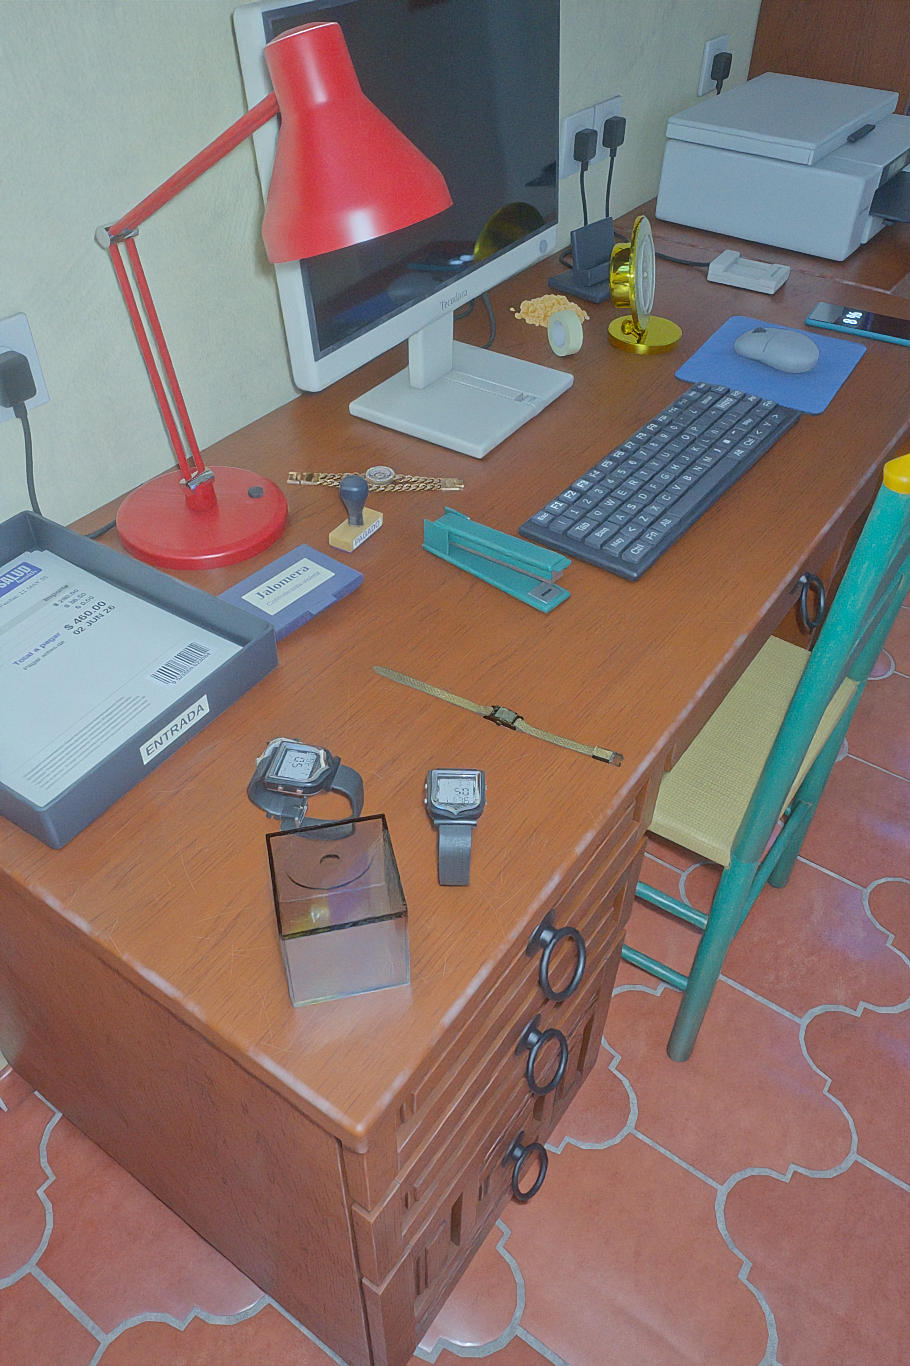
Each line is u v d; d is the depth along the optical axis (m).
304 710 0.823
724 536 1.018
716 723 1.246
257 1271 1.073
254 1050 0.607
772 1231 1.236
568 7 1.374
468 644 0.888
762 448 1.127
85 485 1.022
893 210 1.584
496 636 0.896
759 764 1.196
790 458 1.134
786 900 1.595
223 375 1.119
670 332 1.347
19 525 0.951
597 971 1.050
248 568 0.965
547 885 0.700
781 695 1.286
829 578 1.406
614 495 1.039
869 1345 1.148
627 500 1.040
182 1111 0.854
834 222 1.543
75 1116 1.210
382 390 1.202
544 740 0.802
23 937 0.838
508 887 0.697
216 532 0.975
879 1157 1.303
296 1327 1.153
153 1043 0.780
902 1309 1.175
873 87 1.826
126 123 0.897
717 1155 1.301
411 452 1.131
